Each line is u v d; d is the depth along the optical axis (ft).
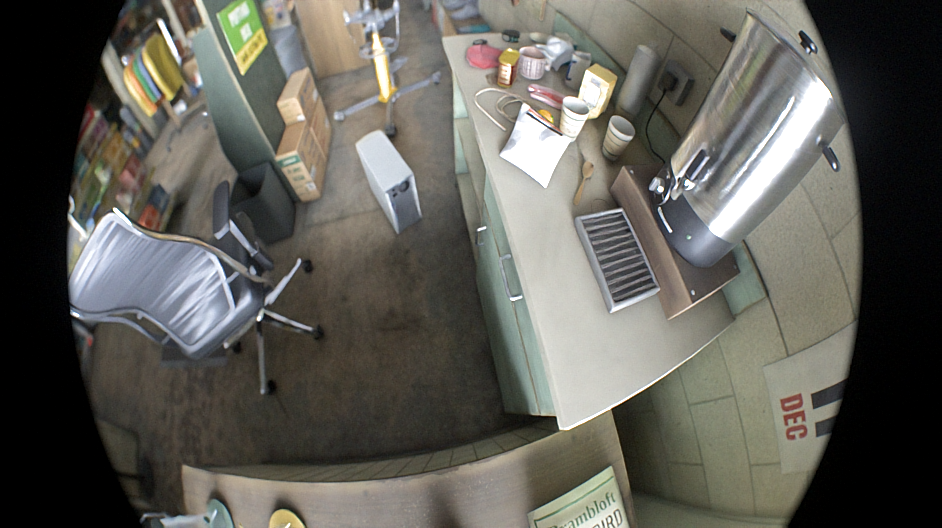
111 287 0.993
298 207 5.619
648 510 2.179
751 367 1.283
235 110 3.468
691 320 1.494
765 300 1.180
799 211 0.839
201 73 2.654
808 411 0.644
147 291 1.601
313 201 5.694
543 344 1.471
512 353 2.613
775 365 1.038
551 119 2.186
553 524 1.483
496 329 3.308
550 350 1.448
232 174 6.279
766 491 0.831
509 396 3.072
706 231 1.166
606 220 1.856
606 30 2.430
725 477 1.352
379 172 4.467
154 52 4.403
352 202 5.666
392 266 4.965
